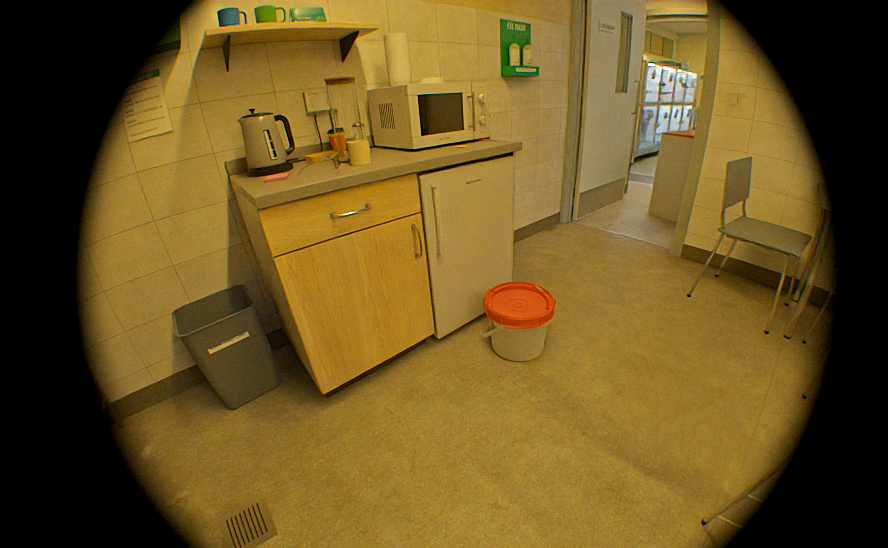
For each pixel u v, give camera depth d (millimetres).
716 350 1479
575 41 2331
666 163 2872
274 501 996
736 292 1890
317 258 1093
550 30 2188
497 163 1486
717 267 2152
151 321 1263
